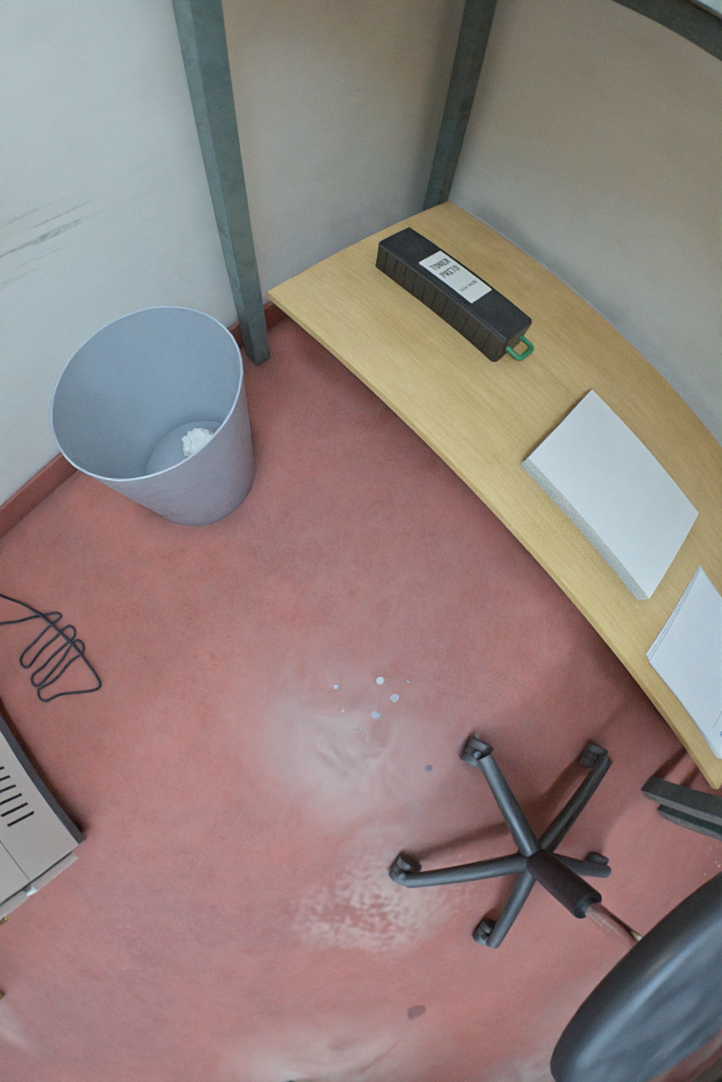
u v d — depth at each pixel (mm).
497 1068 388
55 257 462
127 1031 441
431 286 663
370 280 734
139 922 565
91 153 373
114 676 719
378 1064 429
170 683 719
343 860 625
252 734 695
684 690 516
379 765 680
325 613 759
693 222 454
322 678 726
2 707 688
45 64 233
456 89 544
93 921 555
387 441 856
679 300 583
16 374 560
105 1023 444
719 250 446
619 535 566
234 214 533
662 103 334
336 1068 425
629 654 542
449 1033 461
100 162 393
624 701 700
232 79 392
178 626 749
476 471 624
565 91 448
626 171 489
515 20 380
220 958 546
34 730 679
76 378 569
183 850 624
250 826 644
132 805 647
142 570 778
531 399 664
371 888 606
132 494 561
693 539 594
